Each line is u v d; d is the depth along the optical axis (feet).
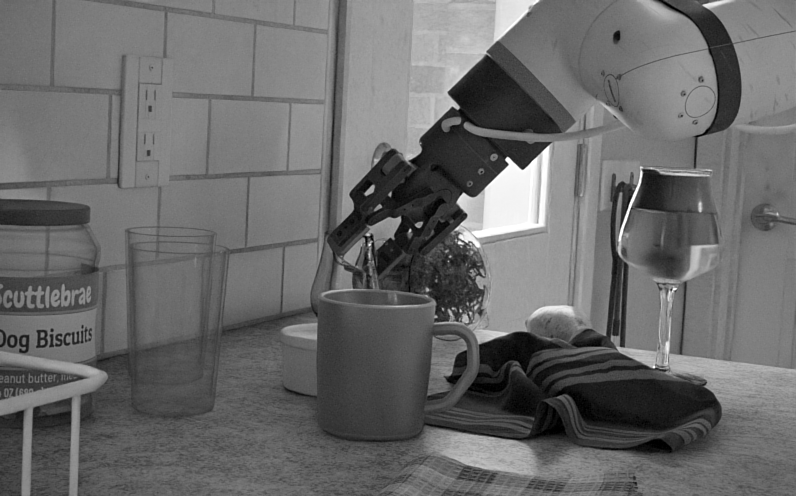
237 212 4.496
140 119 3.942
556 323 4.253
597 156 7.884
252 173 4.568
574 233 7.794
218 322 4.450
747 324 10.547
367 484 2.795
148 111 3.994
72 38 3.674
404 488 2.598
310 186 4.922
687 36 3.597
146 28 3.965
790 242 10.372
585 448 3.191
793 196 10.342
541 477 2.812
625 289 8.209
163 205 4.117
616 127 3.913
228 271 4.478
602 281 8.371
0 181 3.471
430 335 3.188
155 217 4.086
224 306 4.474
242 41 4.433
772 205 10.412
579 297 7.843
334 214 5.100
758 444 3.322
